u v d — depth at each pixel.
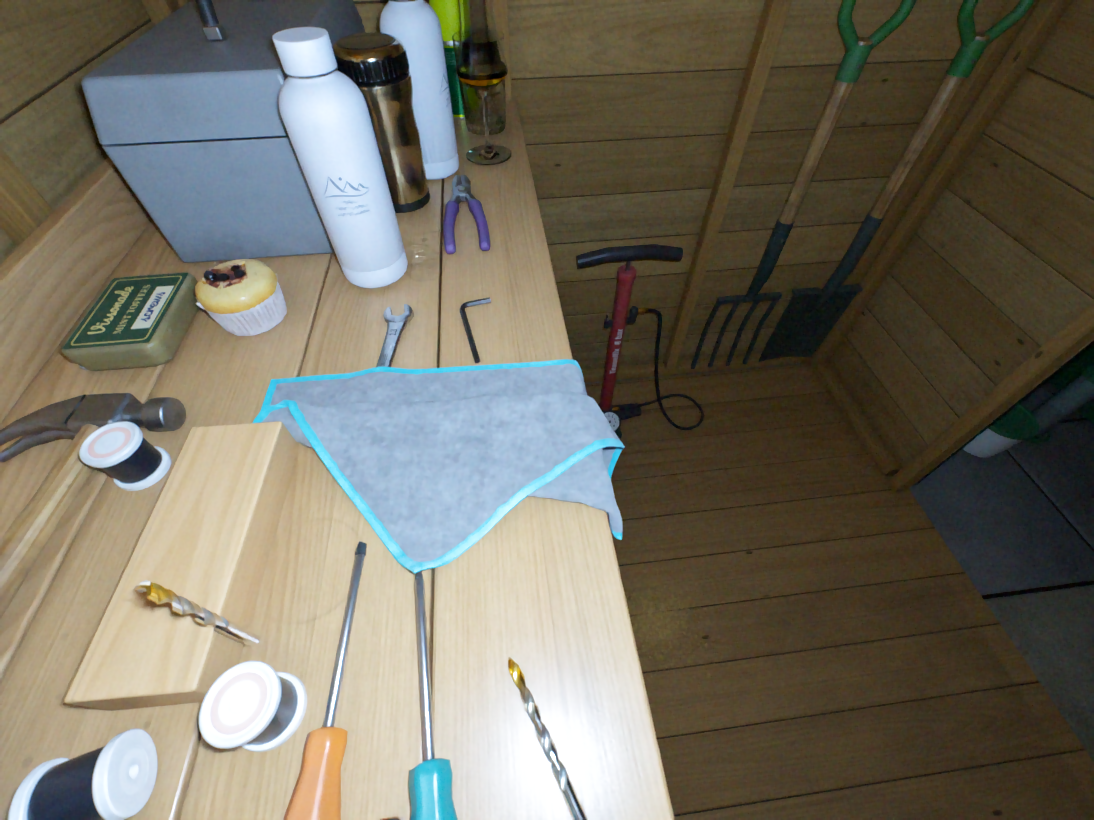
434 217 0.612
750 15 0.867
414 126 0.559
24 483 0.370
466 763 0.260
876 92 0.997
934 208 1.154
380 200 0.453
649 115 0.979
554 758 0.256
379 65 0.488
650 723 0.272
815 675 1.039
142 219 0.591
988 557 1.203
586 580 0.322
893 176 1.028
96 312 0.451
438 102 0.598
